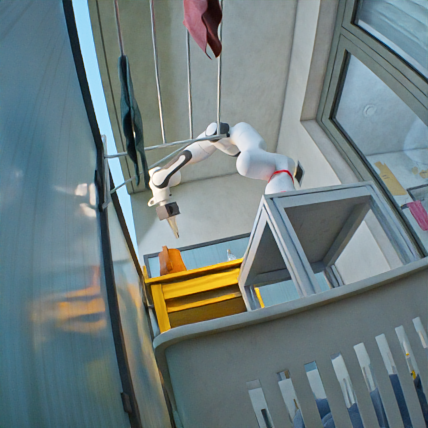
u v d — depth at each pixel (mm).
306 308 221
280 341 211
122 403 601
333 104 2624
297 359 205
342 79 2418
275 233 872
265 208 920
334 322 221
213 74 2737
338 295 226
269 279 1248
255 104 3103
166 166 1679
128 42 2300
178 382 199
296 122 3007
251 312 215
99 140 1105
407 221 2075
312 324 219
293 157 3259
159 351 215
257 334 213
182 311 1529
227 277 1516
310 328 218
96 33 2157
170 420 1334
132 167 3330
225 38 2482
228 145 1543
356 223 1084
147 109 2850
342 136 2604
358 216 1053
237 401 187
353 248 2483
